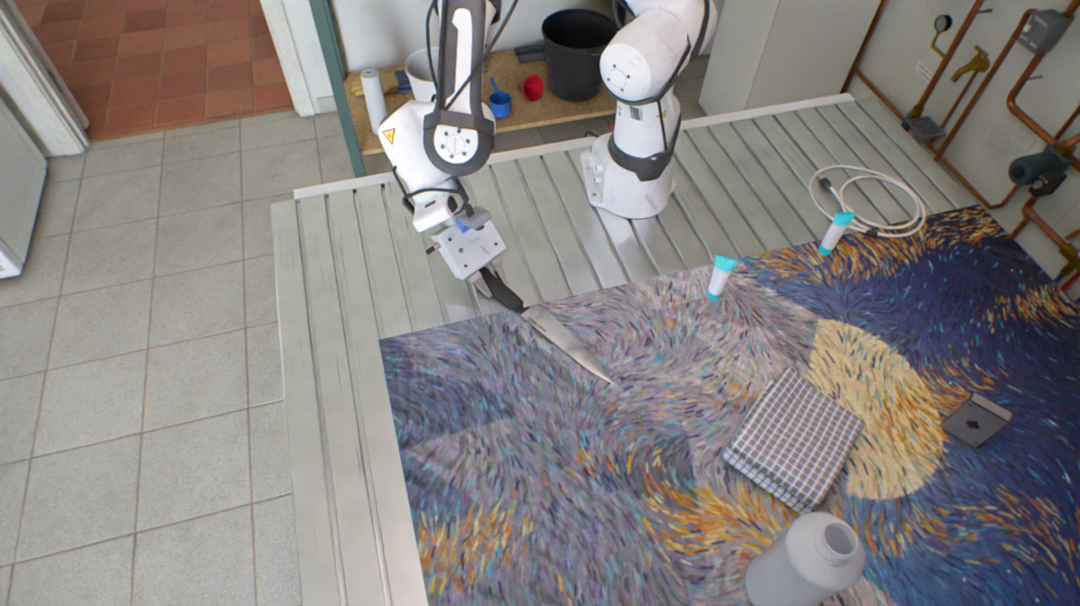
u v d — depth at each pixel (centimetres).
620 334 110.2
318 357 105.8
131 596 159.4
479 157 93.0
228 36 309.6
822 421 94.2
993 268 121.8
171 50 301.5
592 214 127.2
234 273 222.0
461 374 104.5
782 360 107.9
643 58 95.1
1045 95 185.9
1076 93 177.3
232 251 228.0
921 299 116.7
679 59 99.8
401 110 98.6
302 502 91.3
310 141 264.6
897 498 94.0
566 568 86.9
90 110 273.4
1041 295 118.2
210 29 313.0
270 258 226.5
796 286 117.6
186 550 166.5
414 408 100.6
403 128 98.9
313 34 248.6
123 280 218.8
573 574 86.5
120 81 286.1
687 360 107.4
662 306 114.0
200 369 198.9
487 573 86.2
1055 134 185.7
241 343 205.1
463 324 110.4
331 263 117.8
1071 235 181.5
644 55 95.2
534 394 102.7
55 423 186.5
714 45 263.5
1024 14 179.2
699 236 124.7
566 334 109.0
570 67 239.5
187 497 174.8
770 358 108.1
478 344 108.1
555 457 96.5
